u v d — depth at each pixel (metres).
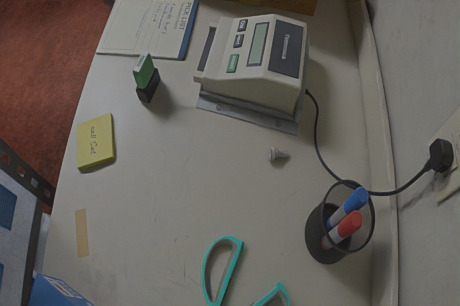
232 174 0.480
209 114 0.517
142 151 0.495
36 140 1.527
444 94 0.273
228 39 0.515
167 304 0.412
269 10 0.603
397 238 0.368
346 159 0.486
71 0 1.946
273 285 0.420
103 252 0.437
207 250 0.429
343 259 0.429
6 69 1.749
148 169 0.484
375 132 0.460
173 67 0.553
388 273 0.362
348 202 0.355
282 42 0.470
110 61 0.564
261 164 0.485
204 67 0.521
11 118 1.590
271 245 0.441
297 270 0.427
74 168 0.486
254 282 0.423
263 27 0.490
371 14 0.506
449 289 0.229
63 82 1.662
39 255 0.816
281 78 0.447
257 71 0.456
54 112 1.588
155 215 0.458
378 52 0.480
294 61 0.456
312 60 0.556
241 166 0.484
